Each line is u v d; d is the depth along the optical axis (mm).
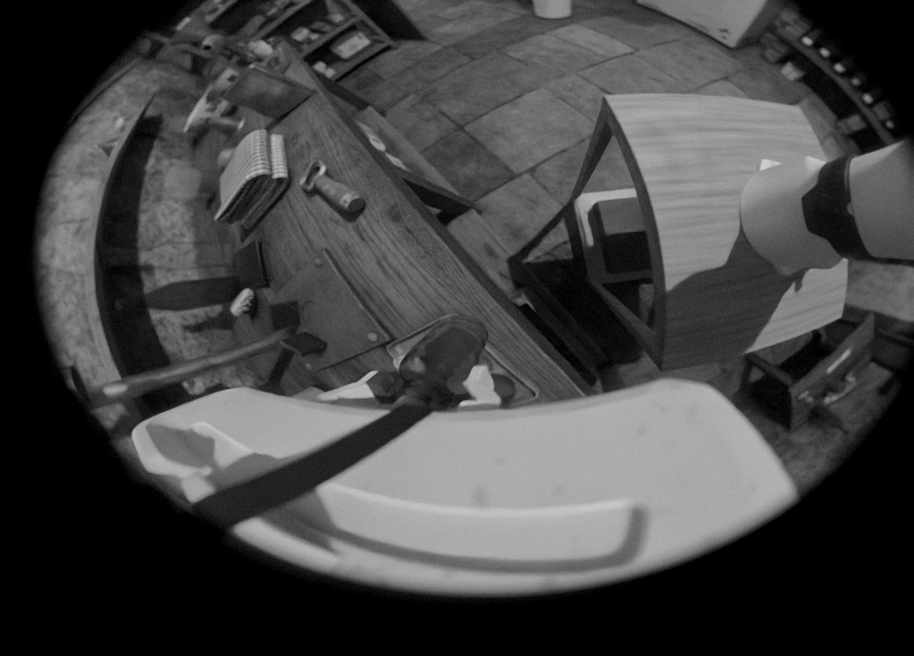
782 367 697
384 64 1220
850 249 65
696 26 564
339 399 82
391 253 261
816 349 598
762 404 621
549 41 930
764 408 583
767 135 163
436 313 252
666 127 208
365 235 269
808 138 134
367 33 1075
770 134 161
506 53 1007
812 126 513
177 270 356
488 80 1052
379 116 1060
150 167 321
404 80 1182
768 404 586
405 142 1025
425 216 261
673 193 216
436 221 279
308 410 58
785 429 341
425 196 645
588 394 226
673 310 223
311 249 297
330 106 283
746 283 195
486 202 1105
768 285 185
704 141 196
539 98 999
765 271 186
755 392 745
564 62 935
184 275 371
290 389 365
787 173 126
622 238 742
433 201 707
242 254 331
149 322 222
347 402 84
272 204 321
